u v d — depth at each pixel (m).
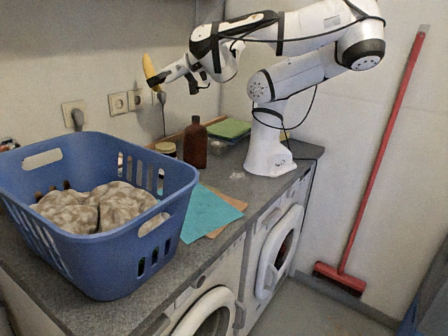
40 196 0.943
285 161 1.186
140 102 1.224
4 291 0.827
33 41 0.847
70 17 0.909
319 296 1.747
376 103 1.246
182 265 0.718
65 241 0.502
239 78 1.582
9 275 0.705
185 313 0.892
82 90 1.013
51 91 0.930
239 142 1.439
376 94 1.234
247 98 1.597
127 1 1.048
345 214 1.505
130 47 1.115
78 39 0.949
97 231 0.731
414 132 1.203
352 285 1.556
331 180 1.484
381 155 1.273
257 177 1.132
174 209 0.769
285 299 1.717
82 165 0.891
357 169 1.389
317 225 1.624
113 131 1.170
